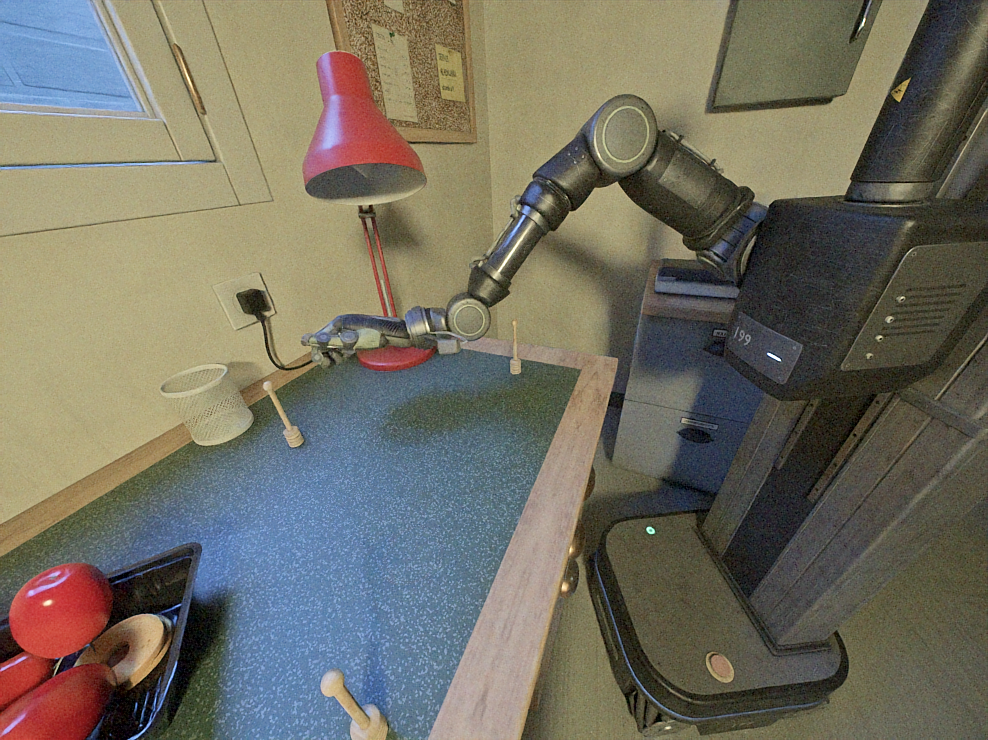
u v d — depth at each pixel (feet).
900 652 2.835
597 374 2.102
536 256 4.969
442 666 0.922
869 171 1.111
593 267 4.726
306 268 2.409
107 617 0.929
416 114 3.063
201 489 1.473
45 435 1.449
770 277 1.361
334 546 1.226
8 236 1.279
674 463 3.943
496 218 4.922
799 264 1.236
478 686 0.885
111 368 1.597
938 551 3.508
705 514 3.084
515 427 1.722
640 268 4.493
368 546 1.220
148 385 1.731
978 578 3.280
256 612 1.054
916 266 1.020
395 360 2.240
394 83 2.776
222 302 1.933
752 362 1.478
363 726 0.755
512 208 1.563
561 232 4.662
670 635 2.329
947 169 1.246
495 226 4.987
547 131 4.136
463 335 1.609
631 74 3.582
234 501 1.412
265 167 2.046
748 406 3.275
